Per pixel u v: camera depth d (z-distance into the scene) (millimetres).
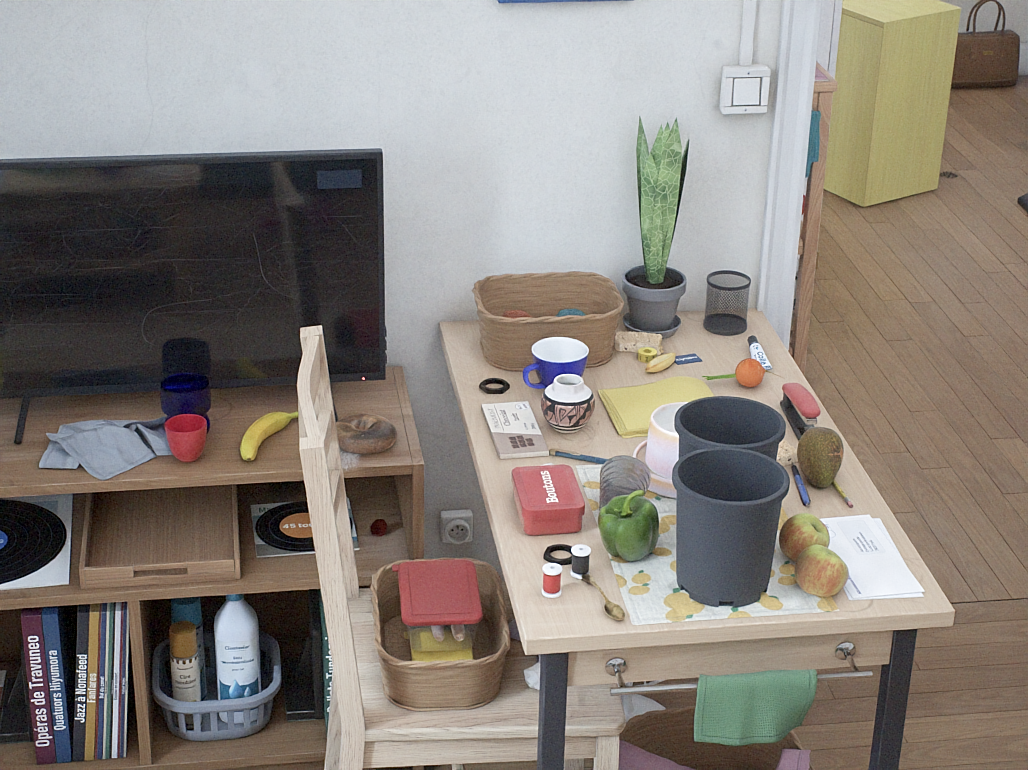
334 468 3094
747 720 2682
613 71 3366
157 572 3285
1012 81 7316
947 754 3602
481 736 2901
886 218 6070
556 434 3146
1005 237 5945
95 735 3402
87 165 3117
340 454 3235
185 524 3429
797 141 3468
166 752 3447
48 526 3420
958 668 3853
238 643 3438
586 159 3434
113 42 3213
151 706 3486
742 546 2635
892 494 4481
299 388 2818
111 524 3425
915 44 5984
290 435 3293
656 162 3421
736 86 3383
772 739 2696
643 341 3432
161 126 3290
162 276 3223
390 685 2932
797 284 4802
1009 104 7137
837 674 2695
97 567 3236
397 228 3440
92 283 3210
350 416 3281
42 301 3212
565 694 2713
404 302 3509
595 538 2852
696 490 2745
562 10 3302
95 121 3269
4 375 3262
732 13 3351
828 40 4972
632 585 2736
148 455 3204
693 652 2719
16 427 3300
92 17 3189
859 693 3769
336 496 3044
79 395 3413
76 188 3131
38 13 3173
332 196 3203
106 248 3186
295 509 3490
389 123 3348
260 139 3327
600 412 3220
